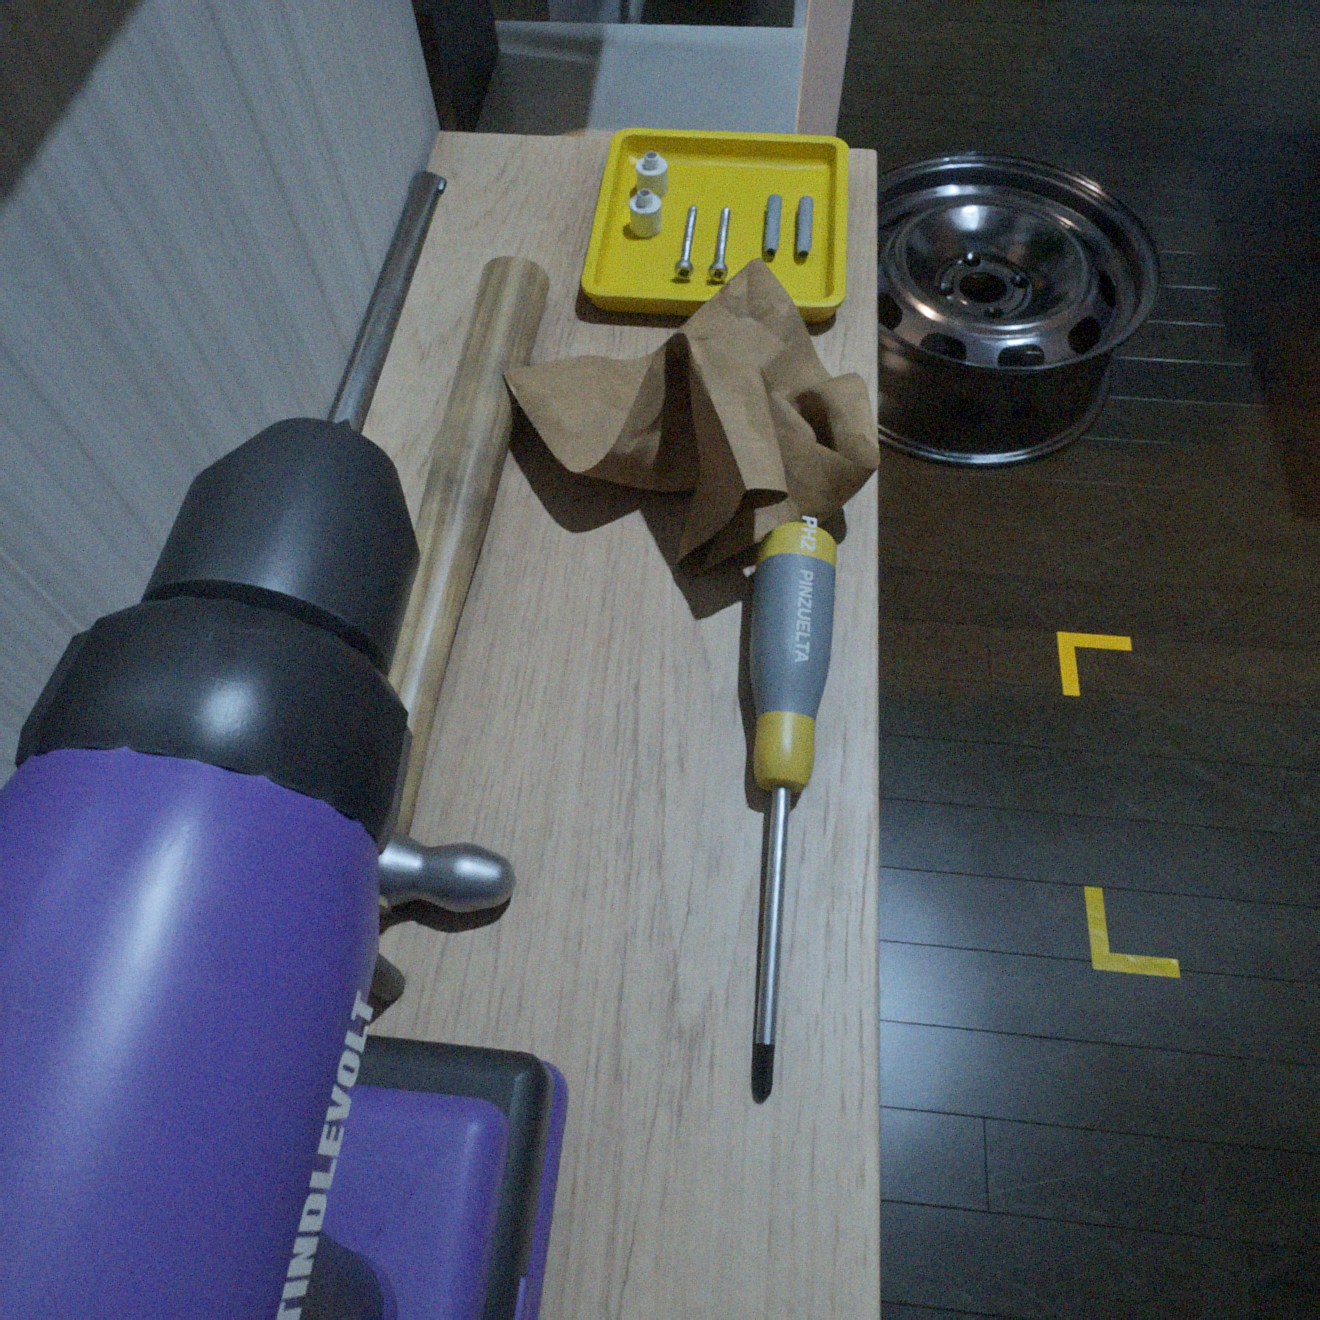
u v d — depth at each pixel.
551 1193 0.283
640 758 0.366
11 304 0.259
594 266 0.477
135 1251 0.106
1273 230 1.635
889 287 1.349
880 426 1.424
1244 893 1.095
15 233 0.258
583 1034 0.319
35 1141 0.106
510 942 0.334
